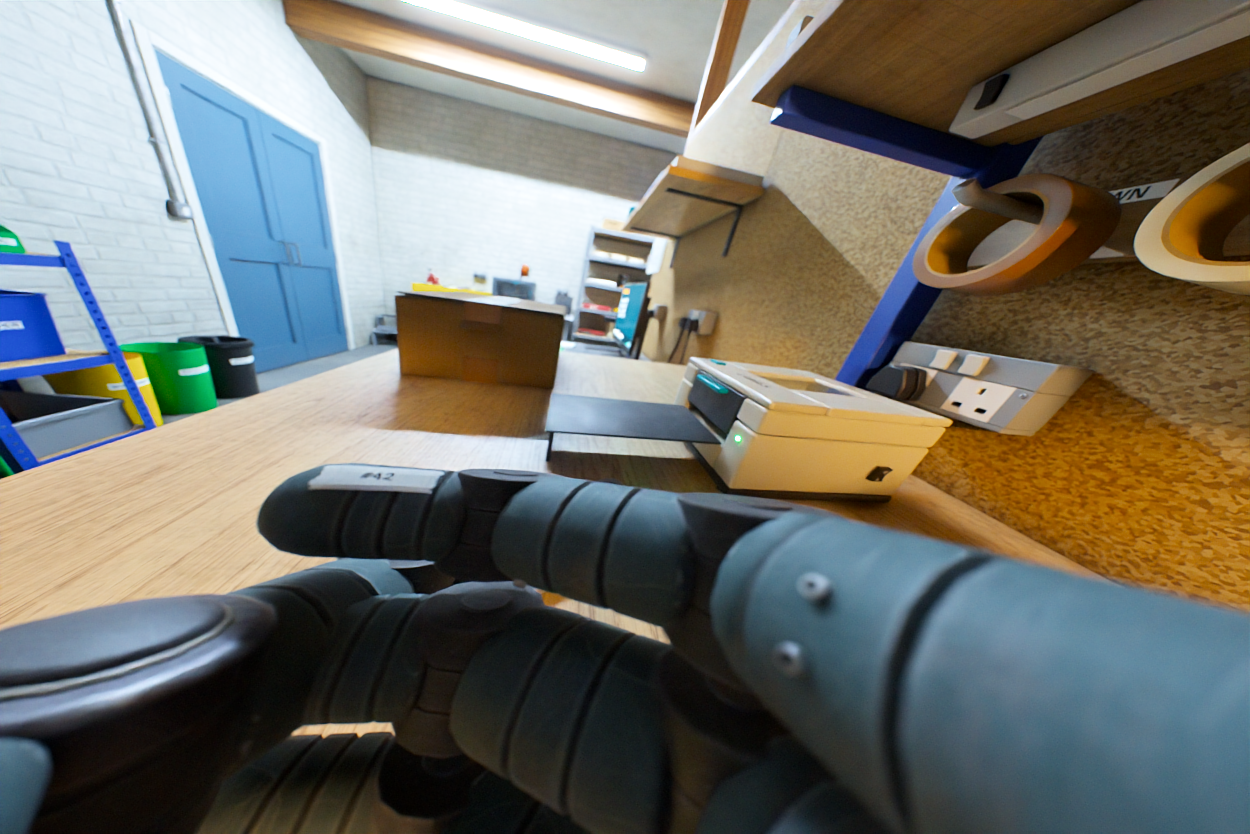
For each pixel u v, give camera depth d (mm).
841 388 361
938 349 373
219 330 2044
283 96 2213
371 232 3376
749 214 933
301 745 69
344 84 2717
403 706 61
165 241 1706
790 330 687
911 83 273
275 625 56
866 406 280
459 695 58
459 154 3280
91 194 1424
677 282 1474
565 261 3871
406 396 413
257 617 56
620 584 53
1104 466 276
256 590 66
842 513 300
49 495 189
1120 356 277
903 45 240
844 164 613
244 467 238
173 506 195
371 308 3586
